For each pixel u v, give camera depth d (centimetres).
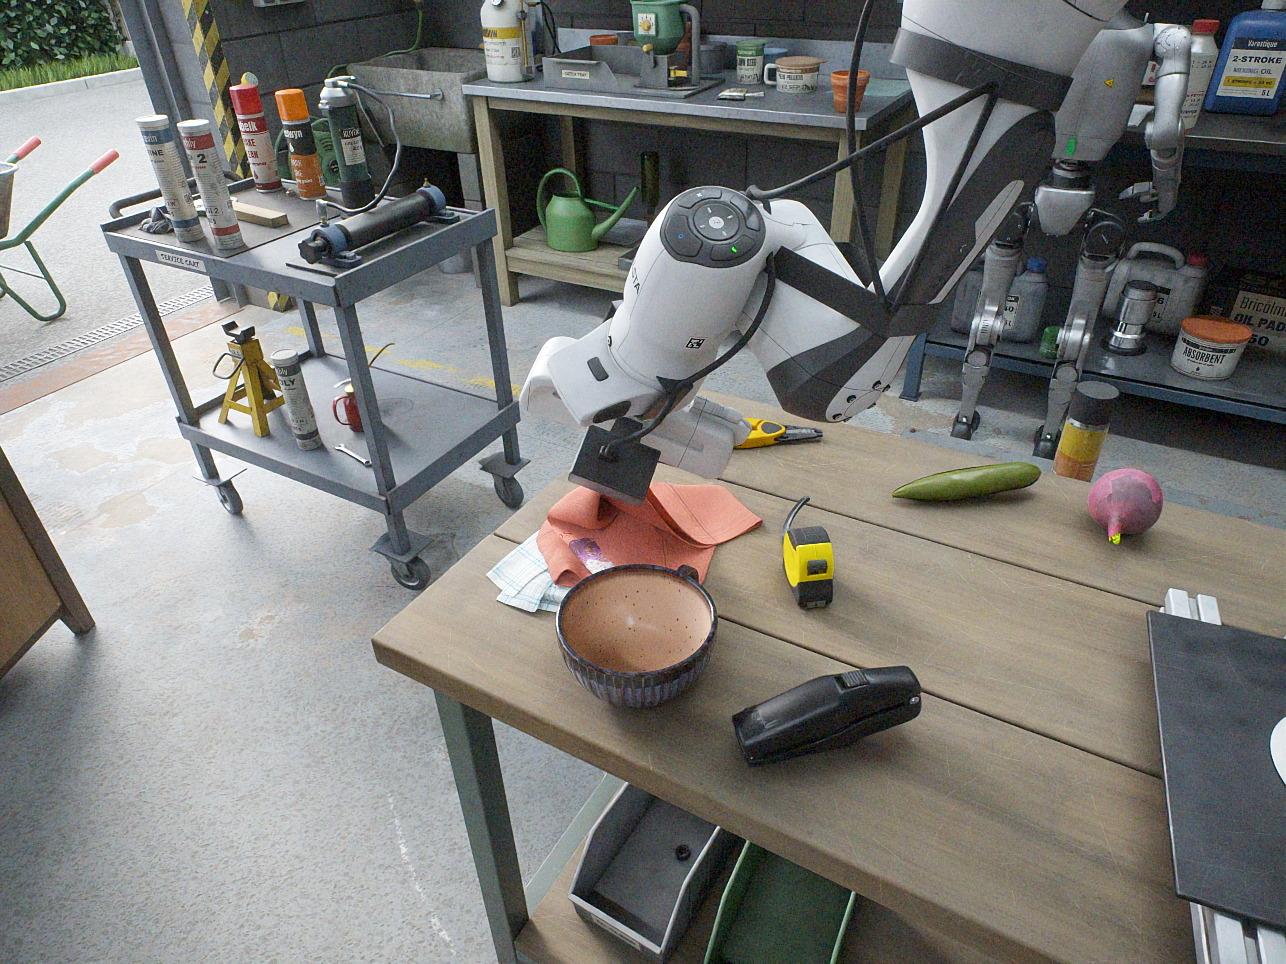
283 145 338.3
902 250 55.6
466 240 189.9
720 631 84.9
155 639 200.4
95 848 156.2
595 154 371.2
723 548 95.6
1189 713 69.3
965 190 51.7
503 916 113.2
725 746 73.5
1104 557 92.5
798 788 69.9
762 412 120.1
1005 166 50.4
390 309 358.1
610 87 287.6
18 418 289.7
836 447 112.1
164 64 310.7
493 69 307.5
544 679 80.3
